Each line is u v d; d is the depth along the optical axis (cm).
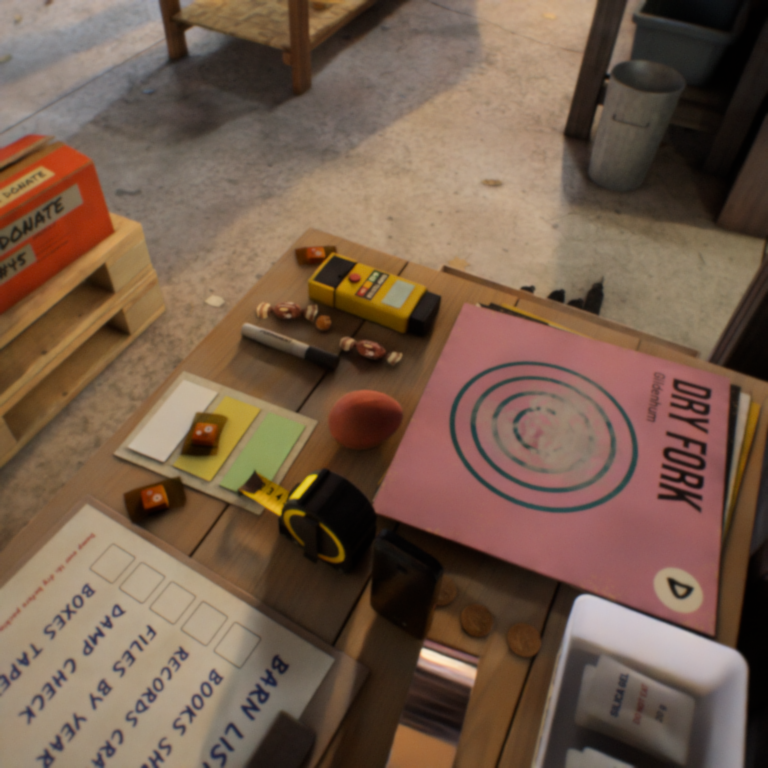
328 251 92.2
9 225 142.0
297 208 227.7
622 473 68.3
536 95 286.1
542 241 220.7
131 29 314.0
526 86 291.1
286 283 87.6
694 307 202.6
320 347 80.4
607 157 234.3
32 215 146.0
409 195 234.9
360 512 58.7
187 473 68.2
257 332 79.4
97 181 158.1
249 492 65.3
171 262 207.2
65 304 169.5
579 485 67.2
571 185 242.6
